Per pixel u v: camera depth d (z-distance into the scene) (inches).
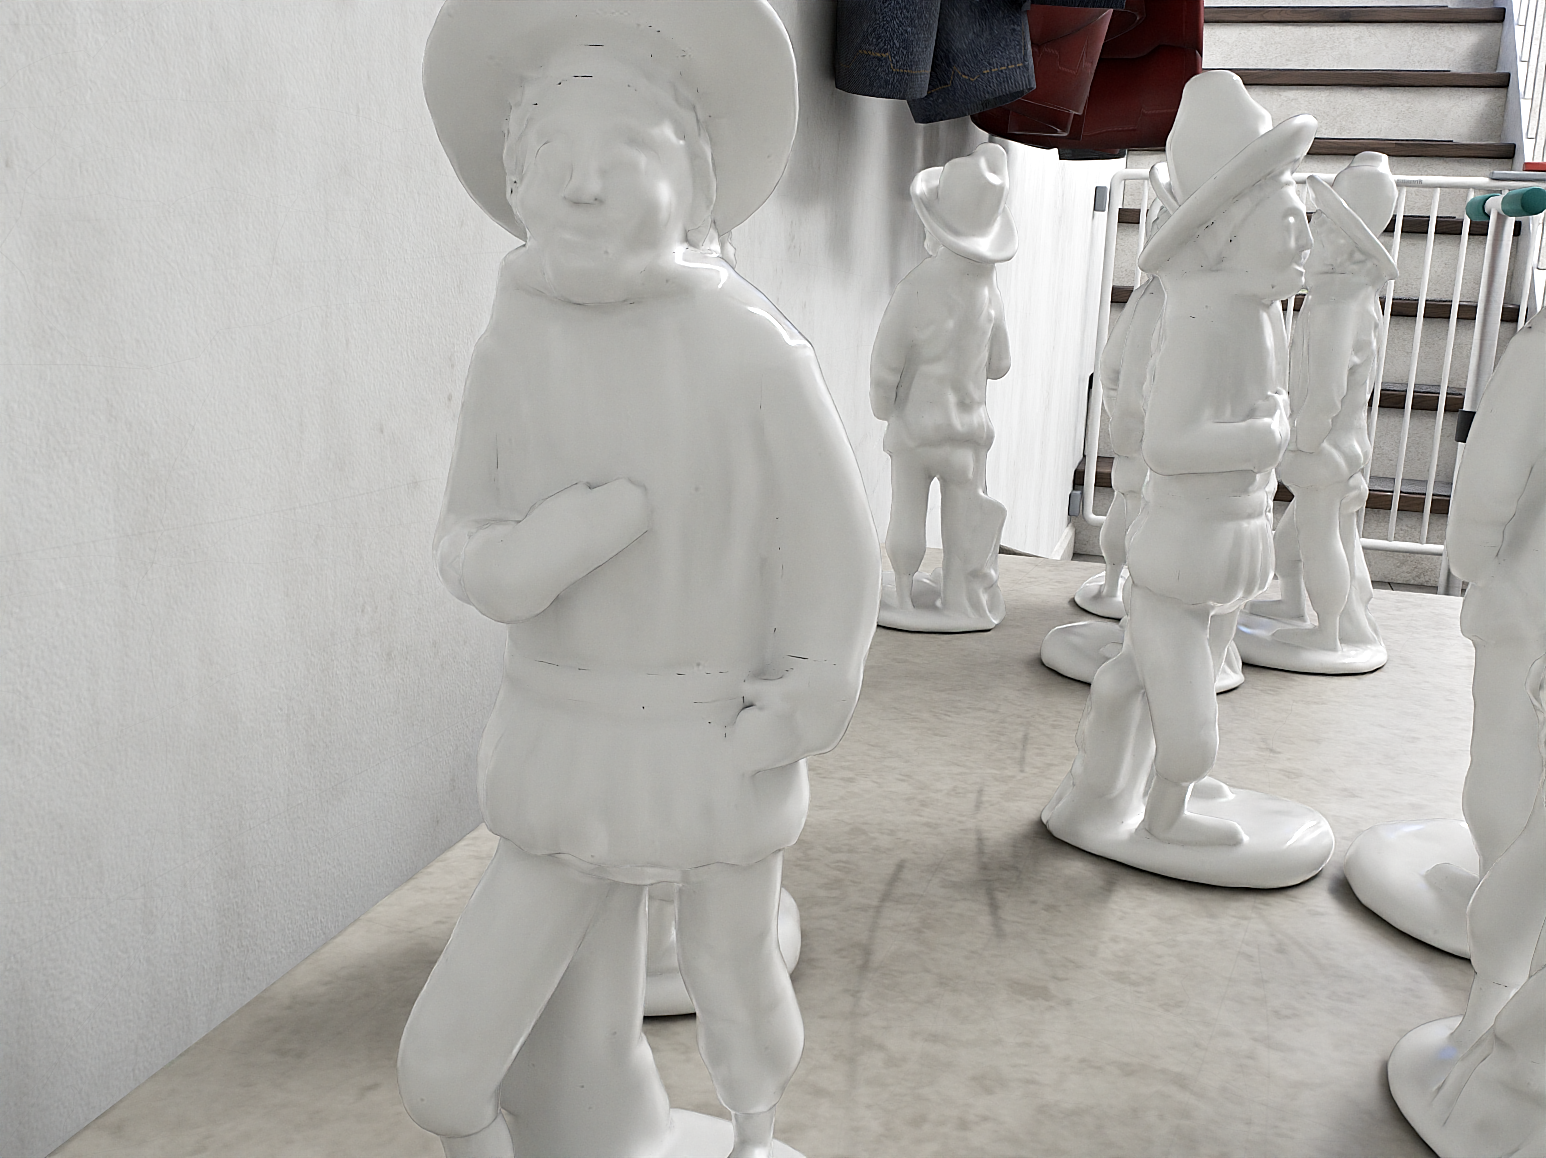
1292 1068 12.11
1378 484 121.59
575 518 7.77
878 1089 11.56
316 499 16.98
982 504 26.10
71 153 12.85
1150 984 13.42
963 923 14.49
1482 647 14.24
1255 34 161.65
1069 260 102.90
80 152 12.95
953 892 15.18
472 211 19.86
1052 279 93.16
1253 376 14.97
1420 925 14.42
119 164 13.42
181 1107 10.95
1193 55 50.11
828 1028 12.43
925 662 23.66
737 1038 9.18
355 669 18.16
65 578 13.29
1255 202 14.52
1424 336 131.99
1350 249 23.49
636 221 7.46
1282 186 14.62
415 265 18.58
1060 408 107.49
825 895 14.99
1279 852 15.46
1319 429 23.25
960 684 22.53
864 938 14.09
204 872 15.66
